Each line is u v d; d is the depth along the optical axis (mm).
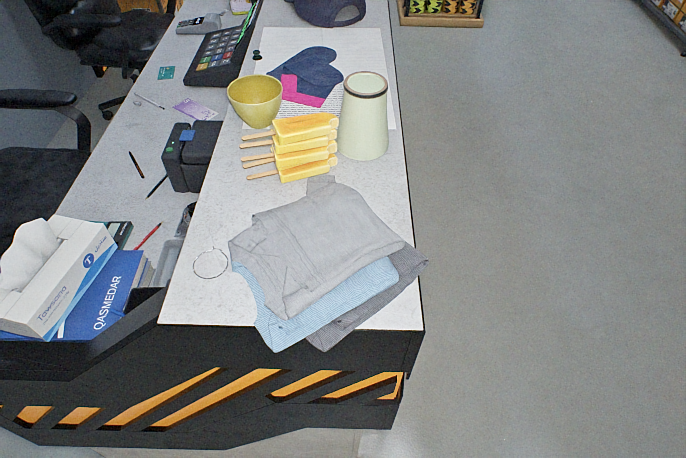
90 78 2808
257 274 596
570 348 1691
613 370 1636
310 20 1095
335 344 548
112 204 1113
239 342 592
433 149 2461
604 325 1758
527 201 2207
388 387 711
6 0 2103
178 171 1073
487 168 2365
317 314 549
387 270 566
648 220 2137
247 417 847
